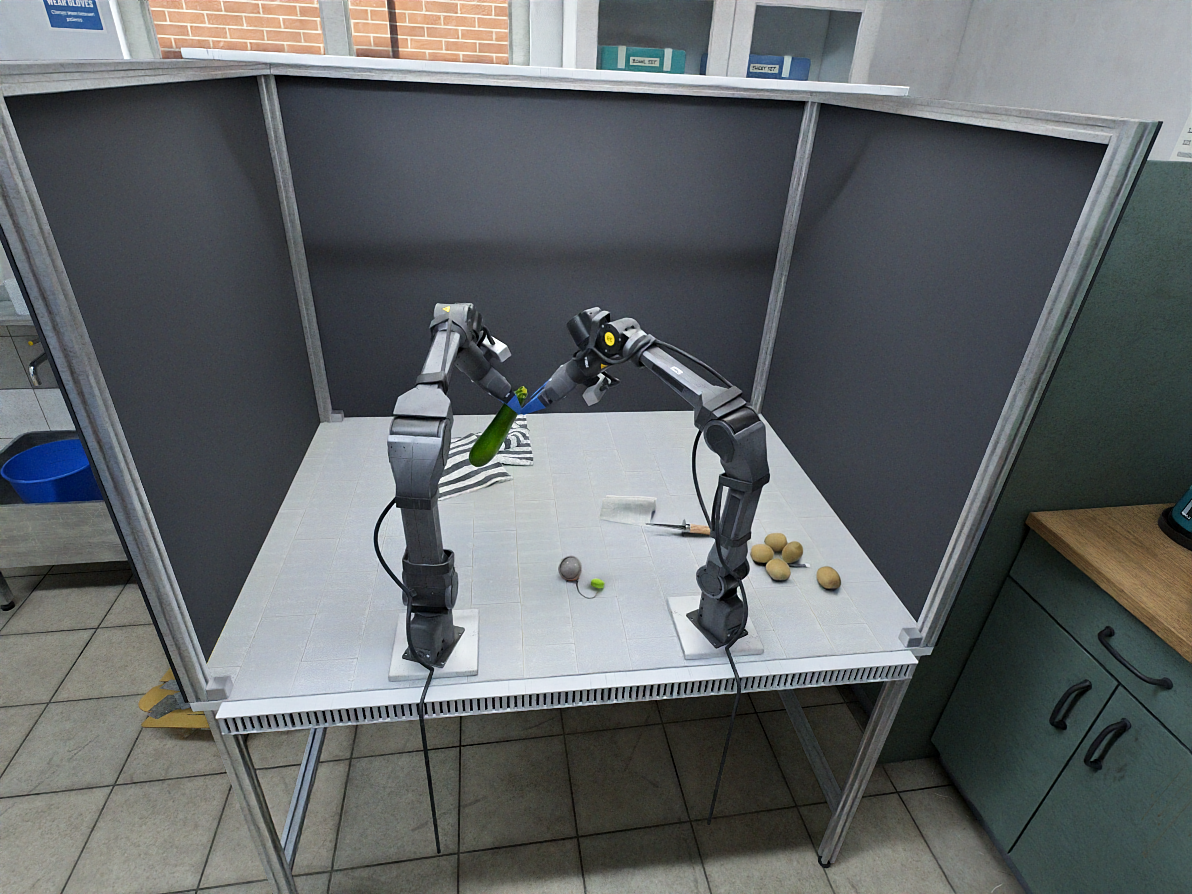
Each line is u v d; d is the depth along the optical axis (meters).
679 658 1.200
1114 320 1.256
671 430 1.948
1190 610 1.215
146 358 0.971
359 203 1.635
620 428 1.943
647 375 1.982
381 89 1.519
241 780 1.207
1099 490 1.485
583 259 1.780
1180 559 1.347
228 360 1.262
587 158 1.653
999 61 2.143
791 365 1.842
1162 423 1.412
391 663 1.141
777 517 1.594
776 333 1.937
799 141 1.692
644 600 1.325
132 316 0.937
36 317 0.743
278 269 1.561
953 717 1.773
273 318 1.518
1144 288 1.231
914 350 1.292
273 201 1.539
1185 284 1.241
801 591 1.370
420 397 1.016
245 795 1.229
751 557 1.437
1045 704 1.473
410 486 0.980
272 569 1.351
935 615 1.209
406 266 1.727
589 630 1.248
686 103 1.620
